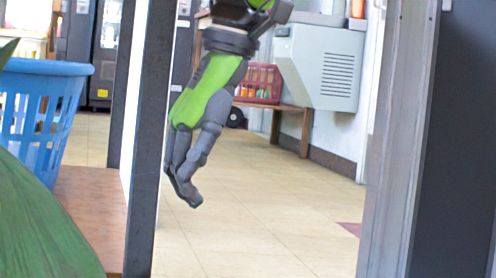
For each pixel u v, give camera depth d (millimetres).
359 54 4396
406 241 894
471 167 832
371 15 4325
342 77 4388
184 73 7502
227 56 881
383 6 4090
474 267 823
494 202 808
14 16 7154
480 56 827
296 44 4323
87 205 1606
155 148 1078
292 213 3112
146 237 1086
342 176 4507
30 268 706
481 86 826
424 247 874
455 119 850
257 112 7136
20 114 2003
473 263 824
